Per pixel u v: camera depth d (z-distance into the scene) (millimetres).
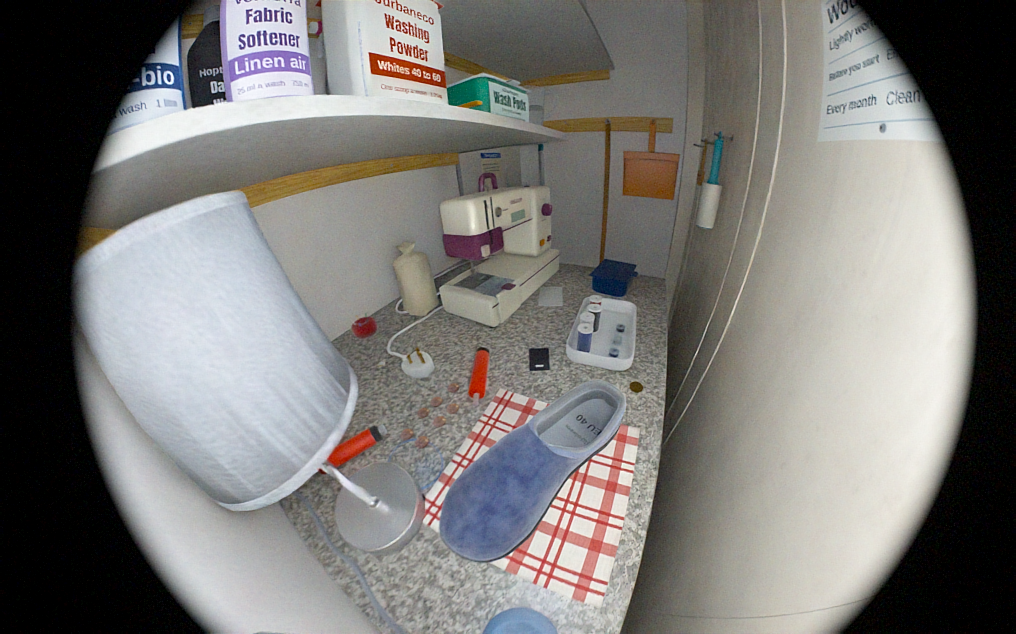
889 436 59
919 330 53
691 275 780
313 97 125
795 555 89
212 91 134
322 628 80
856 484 70
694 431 424
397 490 230
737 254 382
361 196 525
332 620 96
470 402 374
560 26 467
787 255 220
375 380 417
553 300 619
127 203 70
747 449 223
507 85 392
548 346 478
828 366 132
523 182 1206
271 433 84
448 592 162
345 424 128
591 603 149
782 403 185
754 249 313
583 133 961
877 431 69
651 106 784
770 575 99
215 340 65
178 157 75
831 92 103
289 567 120
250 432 76
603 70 768
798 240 198
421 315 598
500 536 184
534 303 618
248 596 57
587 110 900
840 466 89
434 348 491
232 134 94
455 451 303
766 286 268
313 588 119
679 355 742
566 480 255
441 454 299
